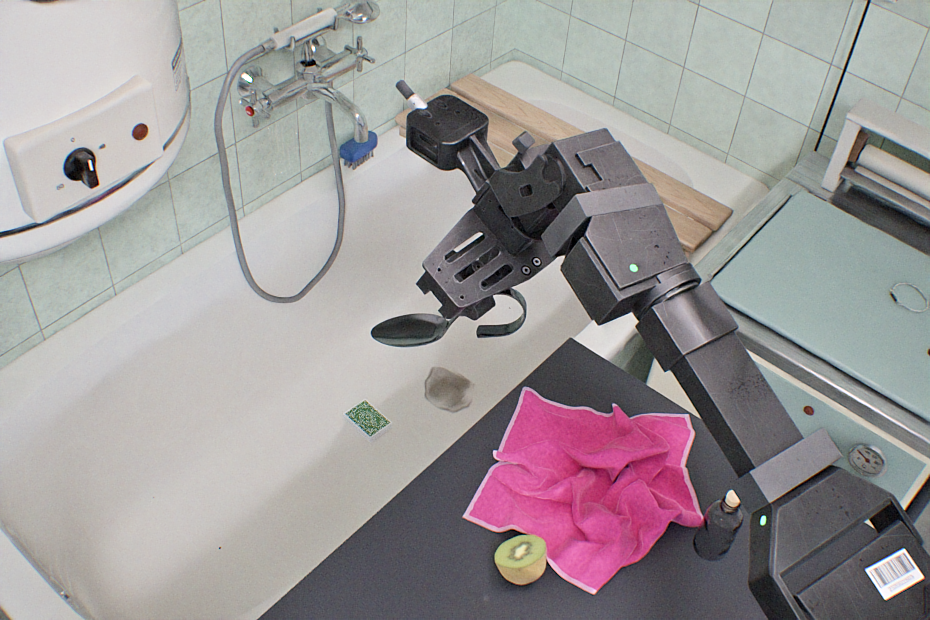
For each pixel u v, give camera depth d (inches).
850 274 61.41
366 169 77.75
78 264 61.69
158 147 36.93
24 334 60.84
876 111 64.46
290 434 79.29
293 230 74.02
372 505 75.21
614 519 39.54
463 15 81.68
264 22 63.90
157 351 68.00
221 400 76.55
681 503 41.86
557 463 42.64
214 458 76.74
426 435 80.48
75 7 31.21
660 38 79.73
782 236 63.57
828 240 63.67
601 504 41.24
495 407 45.04
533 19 87.61
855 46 68.66
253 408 79.86
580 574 38.88
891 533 20.63
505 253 27.02
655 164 83.25
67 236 36.38
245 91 65.26
